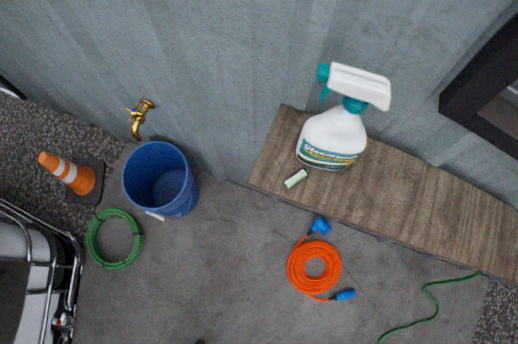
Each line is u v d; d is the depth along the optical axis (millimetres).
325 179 571
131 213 1573
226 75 651
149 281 1476
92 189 1584
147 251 1519
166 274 1488
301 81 515
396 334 1388
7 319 843
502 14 237
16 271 881
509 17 238
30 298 1009
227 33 508
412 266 1493
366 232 1551
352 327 1411
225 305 1449
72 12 560
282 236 1546
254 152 1052
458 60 332
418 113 498
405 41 358
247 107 754
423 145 576
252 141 959
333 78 325
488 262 518
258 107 738
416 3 288
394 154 585
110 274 1479
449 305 1417
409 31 337
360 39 402
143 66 738
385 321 1413
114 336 1379
